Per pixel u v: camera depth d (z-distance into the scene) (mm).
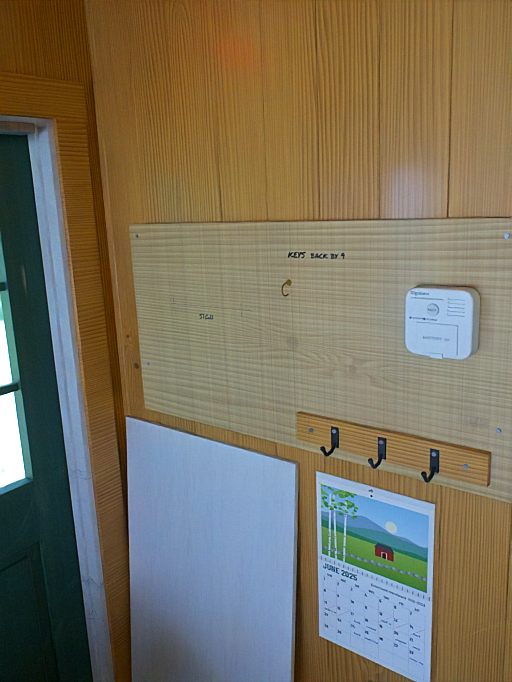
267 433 1430
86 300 1633
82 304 1624
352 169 1179
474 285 1058
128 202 1599
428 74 1053
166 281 1542
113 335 1737
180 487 1653
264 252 1329
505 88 982
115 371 1756
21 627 1692
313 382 1316
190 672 1713
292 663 1481
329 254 1227
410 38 1060
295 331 1319
